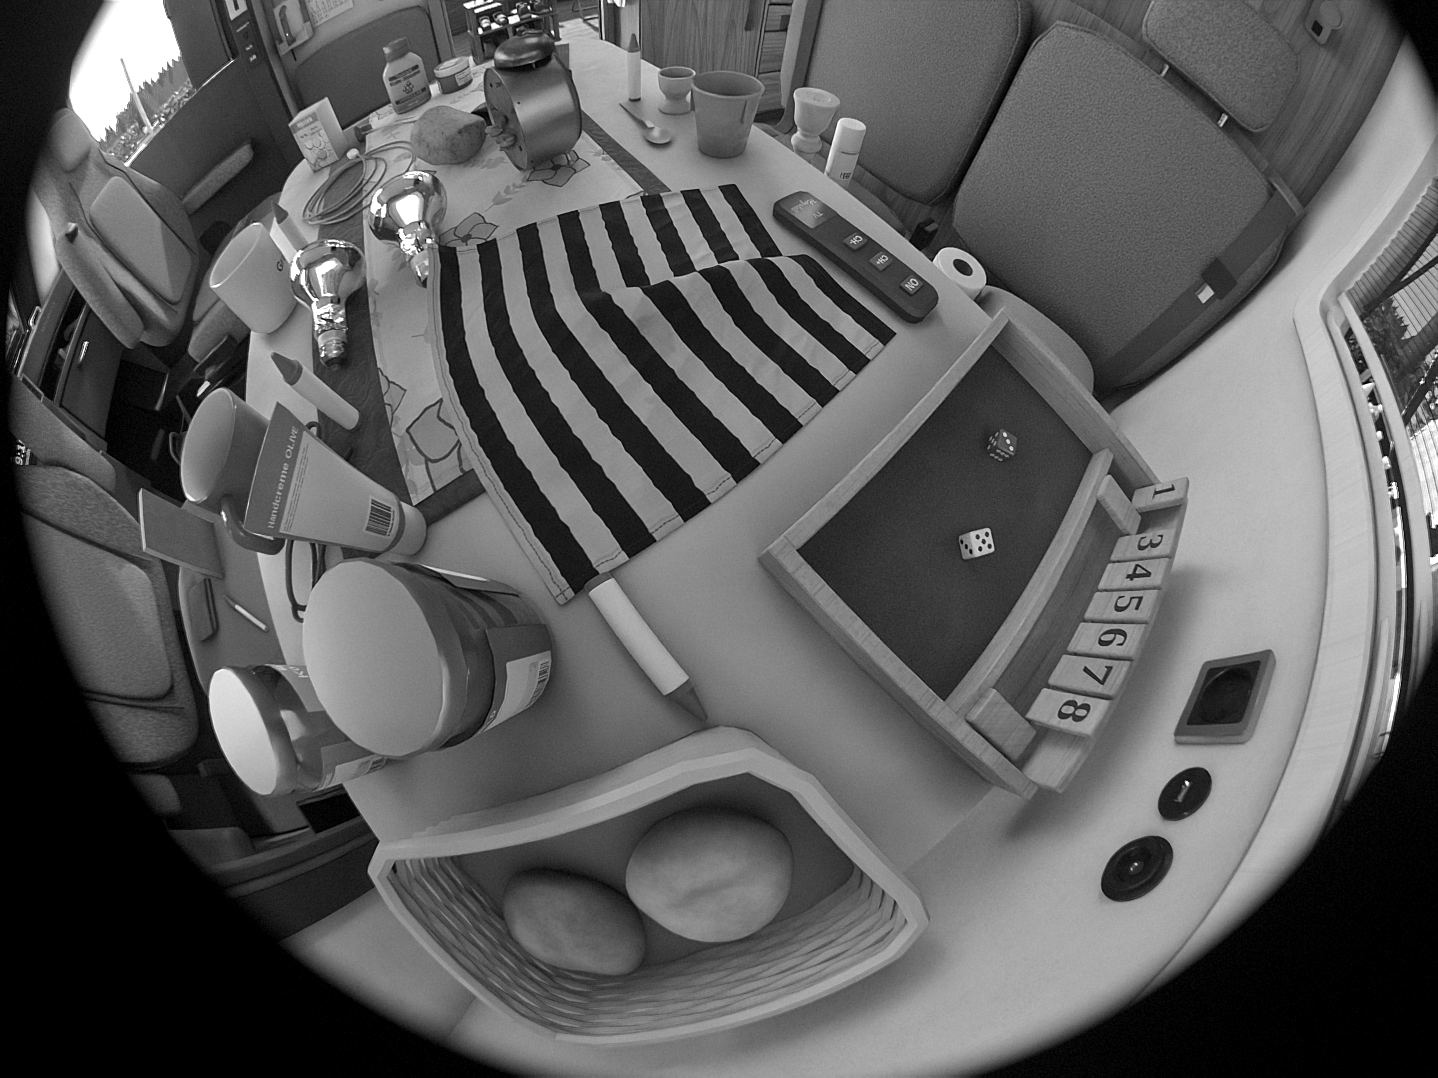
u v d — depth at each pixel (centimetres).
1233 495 20.6
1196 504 25.5
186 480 9.6
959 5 50.4
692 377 27.7
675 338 28.7
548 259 31.4
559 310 27.9
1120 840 6.3
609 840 12.3
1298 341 19.1
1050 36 42.3
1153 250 46.7
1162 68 31.9
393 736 6.7
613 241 33.0
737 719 17.7
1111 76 38.1
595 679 17.9
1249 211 28.6
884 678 17.1
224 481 11.0
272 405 21.3
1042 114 51.8
